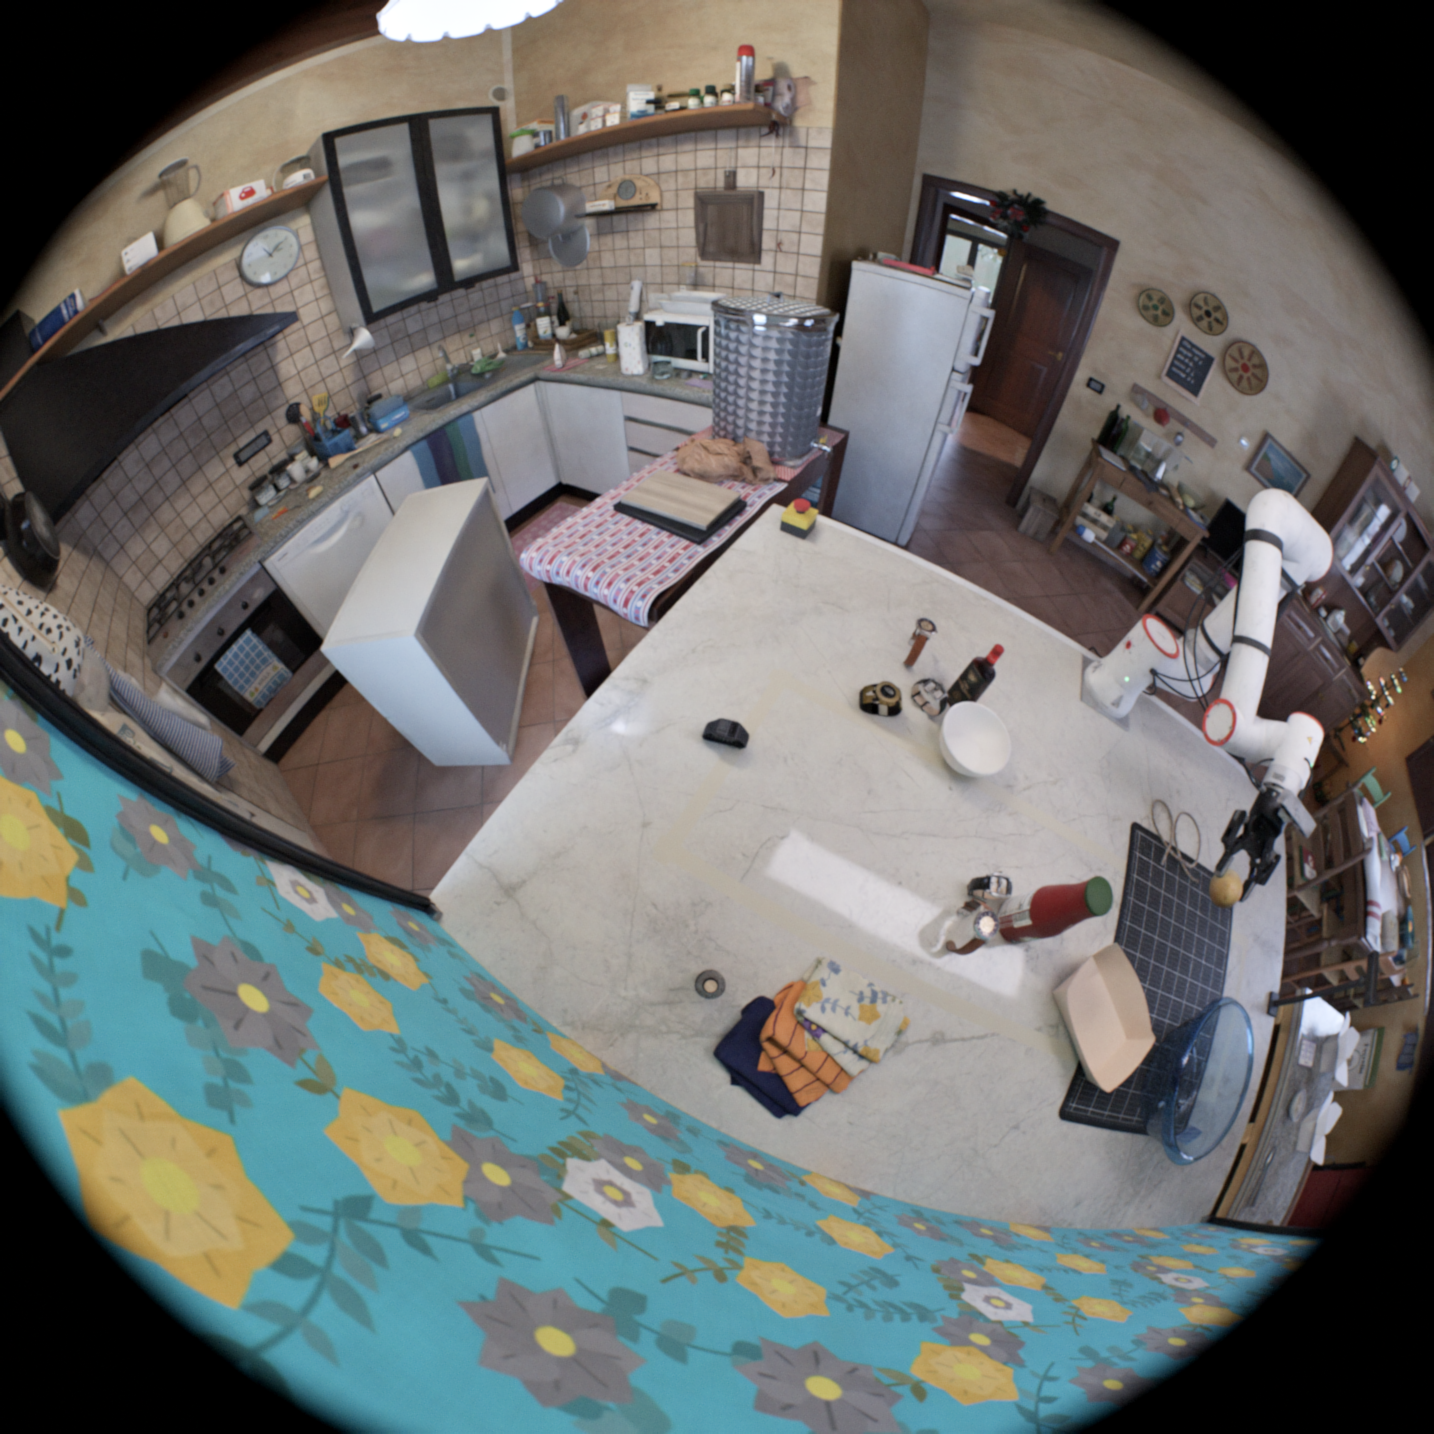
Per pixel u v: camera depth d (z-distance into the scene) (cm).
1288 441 86.5
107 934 6.6
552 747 75.6
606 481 221.9
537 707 177.7
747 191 105.6
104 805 11.1
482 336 188.6
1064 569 236.7
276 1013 15.3
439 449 163.6
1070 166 67.0
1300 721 30.5
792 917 61.5
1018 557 238.3
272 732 148.7
